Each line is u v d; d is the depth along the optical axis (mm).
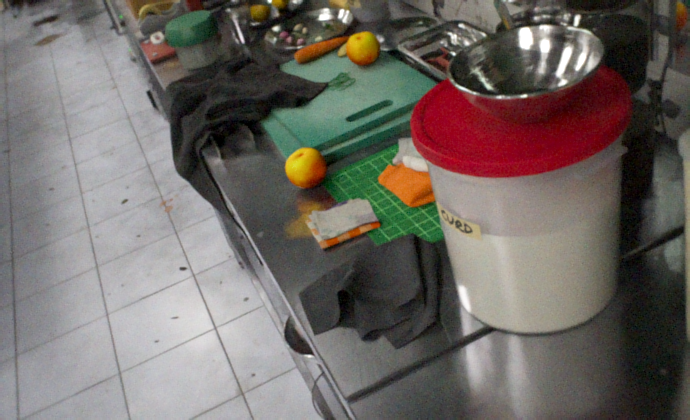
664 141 1183
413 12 1887
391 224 1171
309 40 1891
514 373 877
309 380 1979
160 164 3473
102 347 2485
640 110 1073
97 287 2777
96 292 2752
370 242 1150
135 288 2714
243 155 1478
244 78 1657
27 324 2691
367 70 1582
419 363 930
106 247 2991
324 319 1030
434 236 1121
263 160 1442
